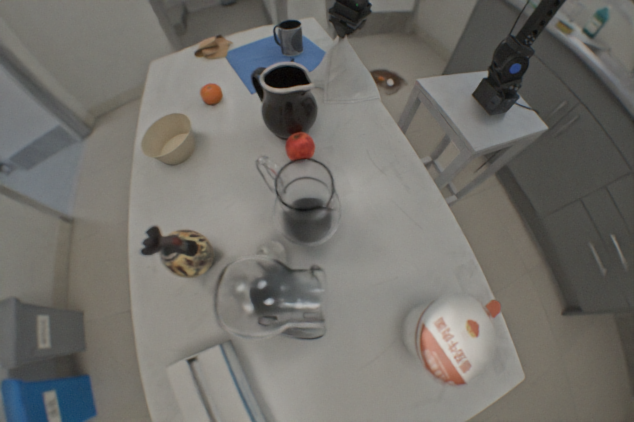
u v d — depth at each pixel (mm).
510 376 310
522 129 513
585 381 760
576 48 534
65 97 1288
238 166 497
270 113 442
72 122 1394
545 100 795
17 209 813
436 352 256
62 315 846
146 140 473
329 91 556
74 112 1394
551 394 775
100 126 1614
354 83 556
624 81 542
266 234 433
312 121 474
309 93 437
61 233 1119
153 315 371
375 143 516
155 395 313
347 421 303
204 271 366
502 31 847
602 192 645
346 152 506
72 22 924
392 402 312
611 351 794
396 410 306
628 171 507
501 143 492
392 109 1547
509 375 311
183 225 443
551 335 907
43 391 552
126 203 1287
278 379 332
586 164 694
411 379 326
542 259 1084
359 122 543
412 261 406
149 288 391
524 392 808
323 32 737
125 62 1398
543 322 942
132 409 819
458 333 264
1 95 819
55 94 1175
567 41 555
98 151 1491
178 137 537
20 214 830
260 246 394
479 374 240
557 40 612
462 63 1196
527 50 355
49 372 715
